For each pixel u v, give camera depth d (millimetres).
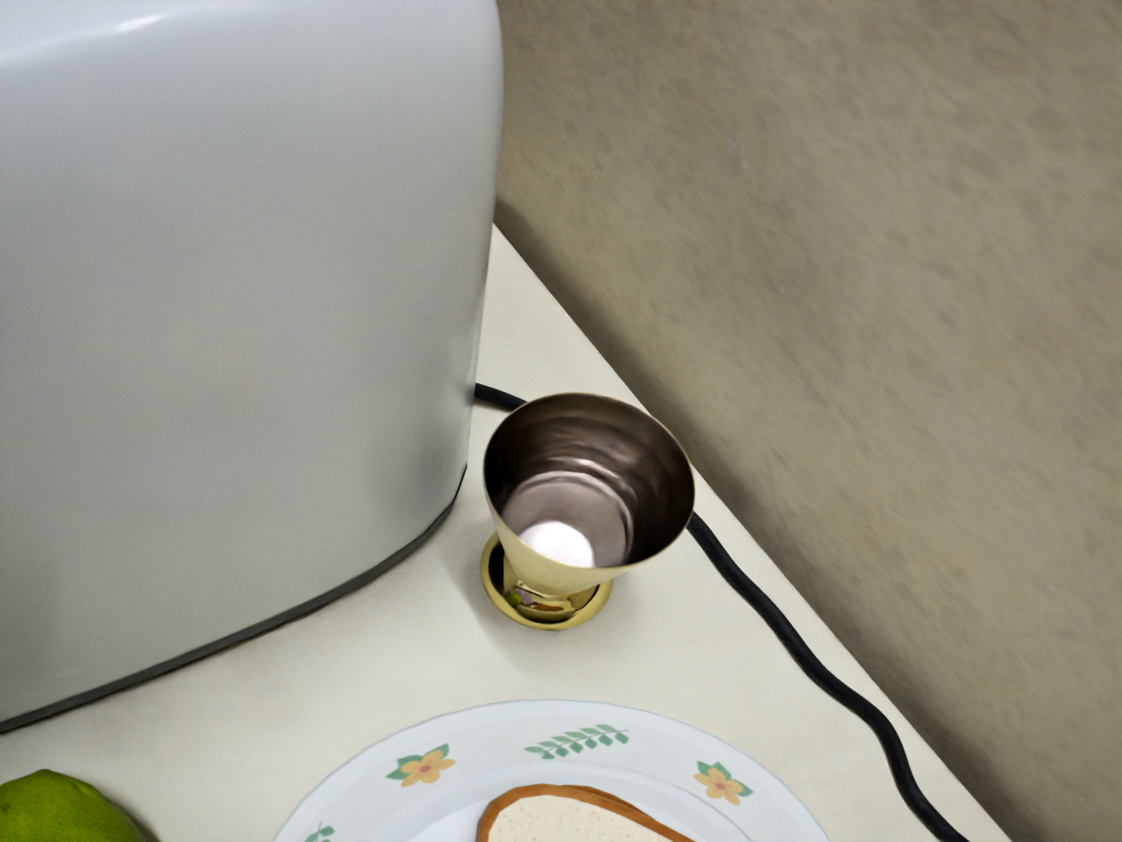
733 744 196
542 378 285
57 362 79
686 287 262
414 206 112
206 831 137
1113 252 134
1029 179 146
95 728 145
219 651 177
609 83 260
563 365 292
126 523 110
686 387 281
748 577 236
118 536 111
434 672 193
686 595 232
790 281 220
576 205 305
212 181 81
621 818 148
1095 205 134
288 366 113
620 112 261
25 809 91
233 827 141
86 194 69
